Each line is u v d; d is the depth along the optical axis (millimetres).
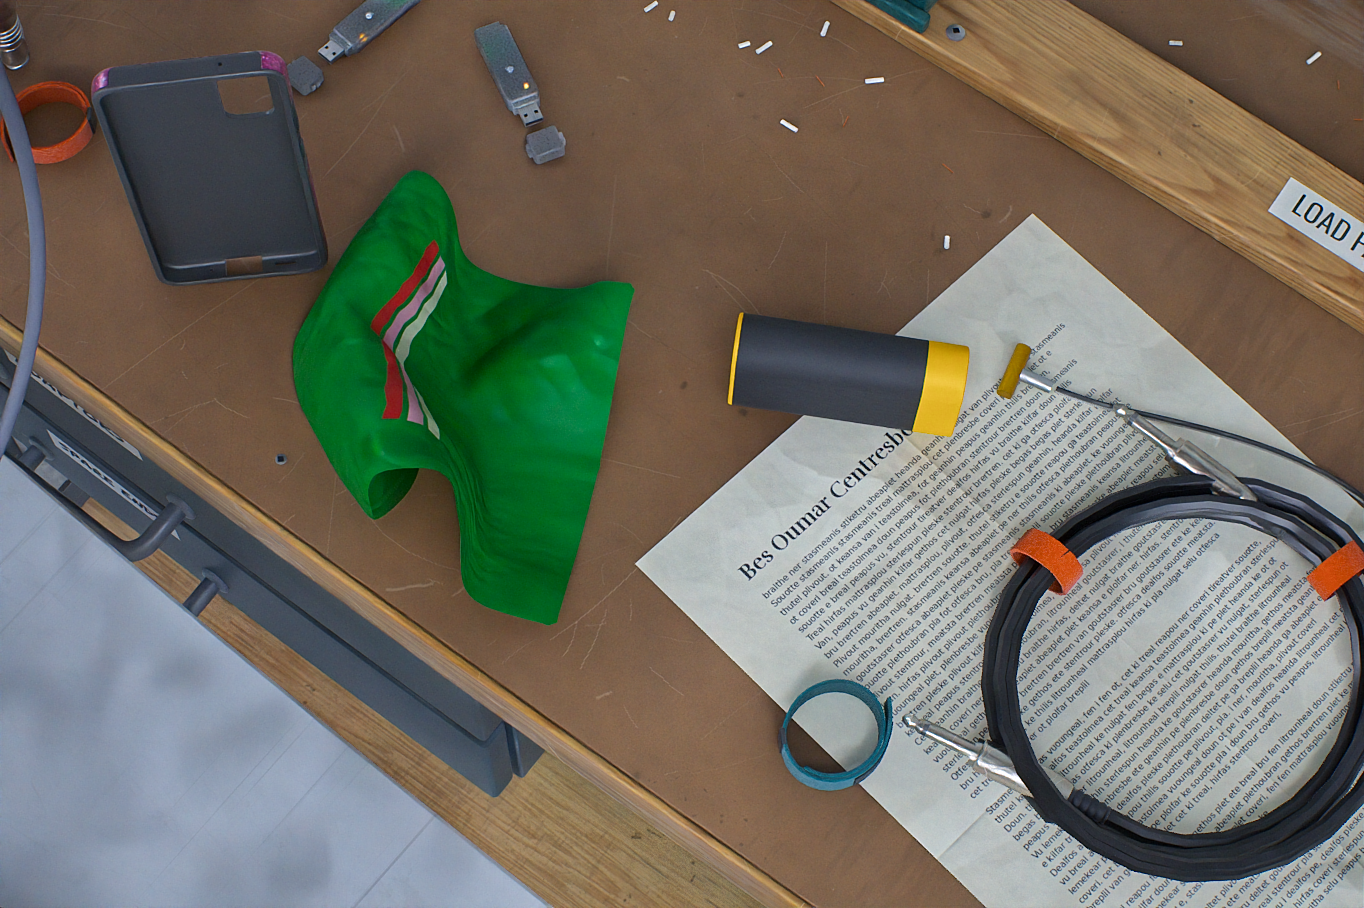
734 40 1019
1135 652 903
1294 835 855
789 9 1027
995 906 859
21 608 895
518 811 1552
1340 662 903
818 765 882
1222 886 864
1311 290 964
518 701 890
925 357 896
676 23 1022
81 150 989
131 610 896
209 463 929
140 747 873
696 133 998
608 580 912
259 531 935
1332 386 955
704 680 895
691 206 983
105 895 848
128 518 1138
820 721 889
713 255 973
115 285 962
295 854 857
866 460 935
